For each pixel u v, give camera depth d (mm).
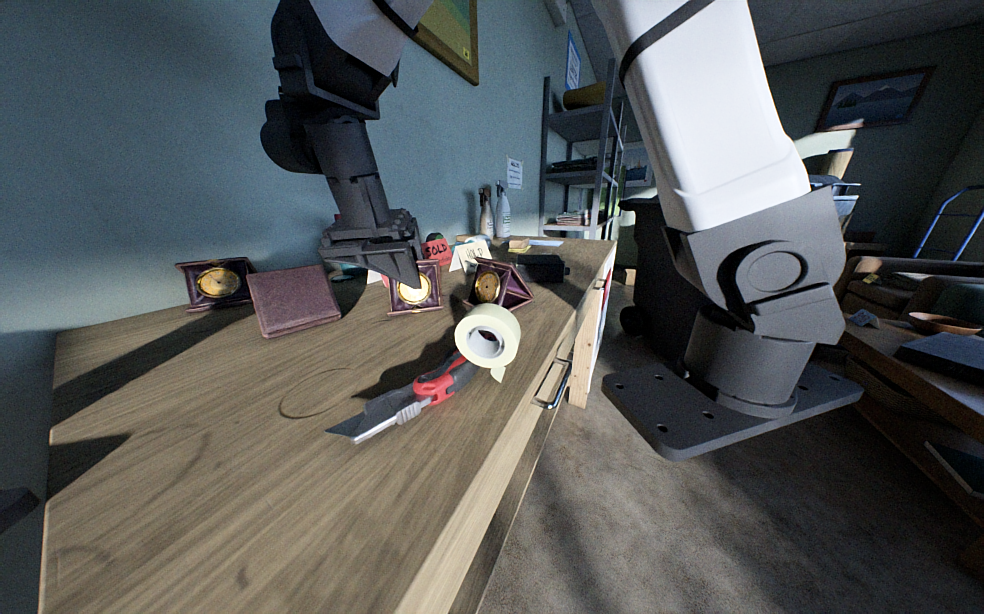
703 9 123
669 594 667
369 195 272
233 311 371
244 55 421
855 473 955
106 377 228
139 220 356
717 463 999
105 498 132
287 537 115
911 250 2405
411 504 128
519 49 1214
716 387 179
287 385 215
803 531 790
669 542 769
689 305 1444
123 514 125
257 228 469
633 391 188
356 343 279
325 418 180
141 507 128
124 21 324
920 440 937
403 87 693
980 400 751
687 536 783
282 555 110
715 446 152
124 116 334
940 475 818
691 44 128
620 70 159
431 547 111
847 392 183
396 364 241
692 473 964
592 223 1634
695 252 149
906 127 2272
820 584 681
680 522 817
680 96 136
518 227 1523
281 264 510
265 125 261
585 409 1271
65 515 125
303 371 233
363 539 114
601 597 664
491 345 214
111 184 333
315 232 555
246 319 344
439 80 802
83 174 316
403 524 120
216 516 124
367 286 478
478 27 928
